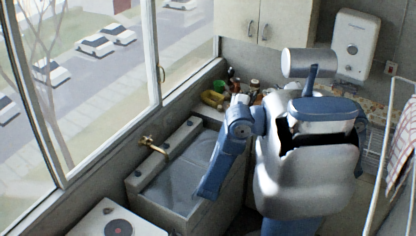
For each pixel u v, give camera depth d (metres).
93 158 1.555
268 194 1.183
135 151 1.837
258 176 1.260
